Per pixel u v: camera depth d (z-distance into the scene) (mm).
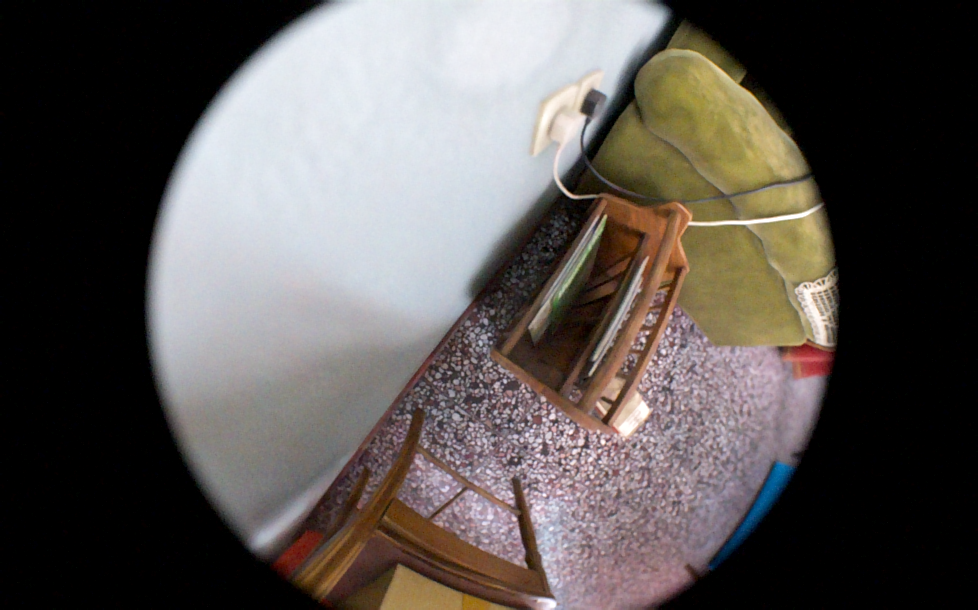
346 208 91
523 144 200
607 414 344
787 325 274
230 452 75
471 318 679
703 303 505
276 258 70
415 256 188
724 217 289
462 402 637
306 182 63
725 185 242
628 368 664
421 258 200
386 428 614
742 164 180
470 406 636
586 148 487
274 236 63
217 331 53
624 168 394
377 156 84
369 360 242
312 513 469
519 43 81
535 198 420
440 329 498
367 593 120
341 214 90
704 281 448
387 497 249
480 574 190
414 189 126
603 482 594
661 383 656
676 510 554
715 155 208
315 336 126
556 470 604
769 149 134
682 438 618
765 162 149
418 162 110
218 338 55
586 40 112
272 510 171
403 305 234
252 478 107
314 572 79
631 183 412
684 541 509
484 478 596
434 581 155
